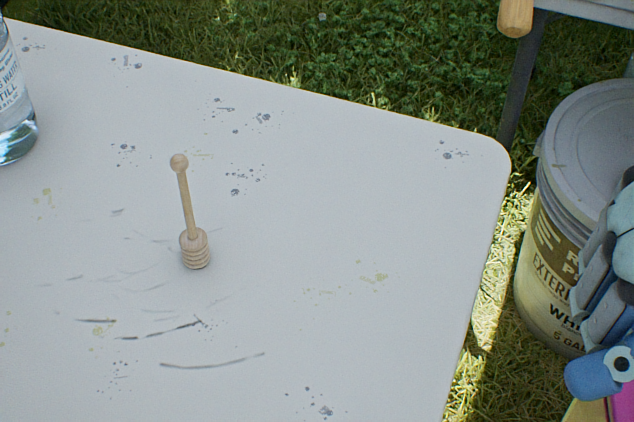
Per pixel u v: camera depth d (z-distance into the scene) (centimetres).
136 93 75.2
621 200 34.1
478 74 176.8
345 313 62.2
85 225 66.8
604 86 129.1
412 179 69.4
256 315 62.1
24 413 57.6
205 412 57.7
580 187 118.4
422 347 60.6
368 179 69.5
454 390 139.7
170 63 77.4
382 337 61.1
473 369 141.9
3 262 64.8
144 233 66.4
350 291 63.3
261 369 59.6
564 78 175.5
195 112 73.8
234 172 69.9
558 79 179.3
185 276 64.1
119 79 76.2
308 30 184.4
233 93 75.1
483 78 176.7
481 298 149.8
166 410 57.8
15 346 60.6
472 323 146.9
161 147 71.5
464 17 187.5
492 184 69.1
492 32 186.1
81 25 189.8
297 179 69.5
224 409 57.9
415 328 61.5
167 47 182.9
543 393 138.4
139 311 62.3
